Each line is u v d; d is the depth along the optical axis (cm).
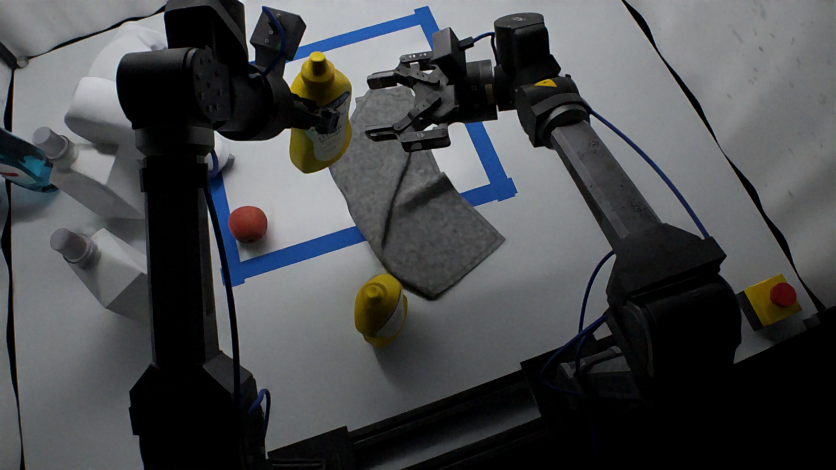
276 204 96.2
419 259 90.6
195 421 36.2
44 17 106.9
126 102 35.2
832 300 83.3
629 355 42.2
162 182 35.8
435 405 79.0
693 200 94.1
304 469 62.6
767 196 91.3
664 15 102.7
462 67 58.1
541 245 91.7
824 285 83.3
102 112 78.0
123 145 83.8
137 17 128.9
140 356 85.9
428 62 67.9
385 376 83.8
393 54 108.9
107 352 86.2
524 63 58.0
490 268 90.3
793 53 74.5
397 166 96.6
